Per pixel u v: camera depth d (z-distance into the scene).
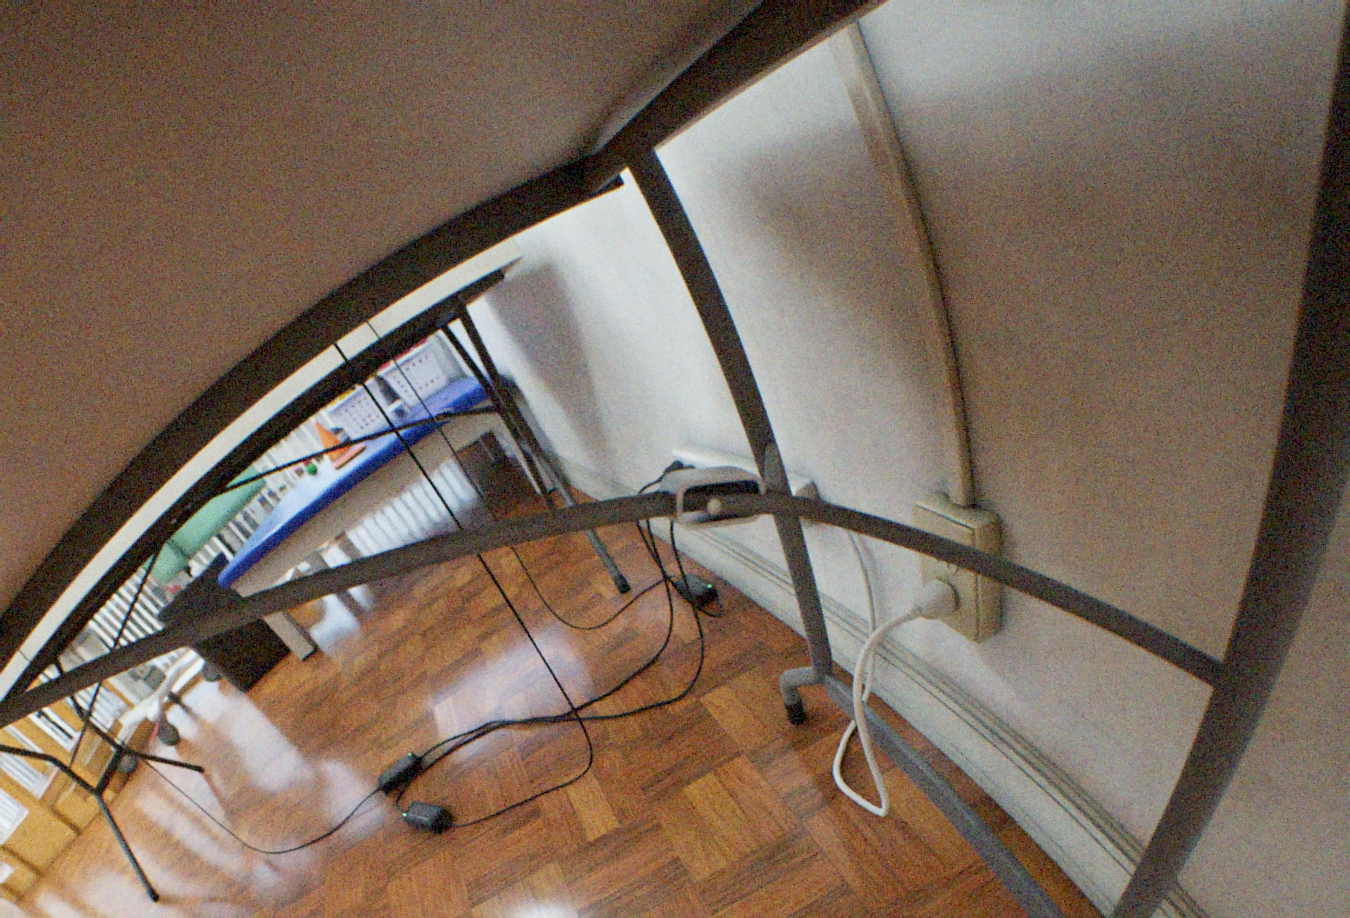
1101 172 0.103
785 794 0.716
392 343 0.793
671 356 0.666
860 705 0.487
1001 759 0.516
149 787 2.344
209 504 2.635
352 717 1.526
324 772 1.415
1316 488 0.063
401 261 0.345
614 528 1.446
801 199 0.279
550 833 0.889
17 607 0.453
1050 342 0.203
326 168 0.140
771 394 0.531
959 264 0.218
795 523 0.451
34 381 0.142
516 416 1.081
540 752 1.018
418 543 0.245
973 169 0.156
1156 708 0.283
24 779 4.229
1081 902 0.448
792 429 0.544
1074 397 0.215
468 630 1.482
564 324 0.912
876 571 0.573
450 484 2.826
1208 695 0.231
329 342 0.381
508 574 1.590
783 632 0.892
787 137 0.235
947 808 0.440
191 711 2.738
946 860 0.556
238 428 0.795
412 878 0.992
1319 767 0.161
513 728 1.104
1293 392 0.056
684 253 0.292
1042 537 0.315
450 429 1.670
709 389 0.645
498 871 0.897
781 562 0.801
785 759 0.747
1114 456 0.214
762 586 0.913
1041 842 0.497
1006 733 0.487
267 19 0.050
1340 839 0.157
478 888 0.897
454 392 1.810
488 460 2.778
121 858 1.998
